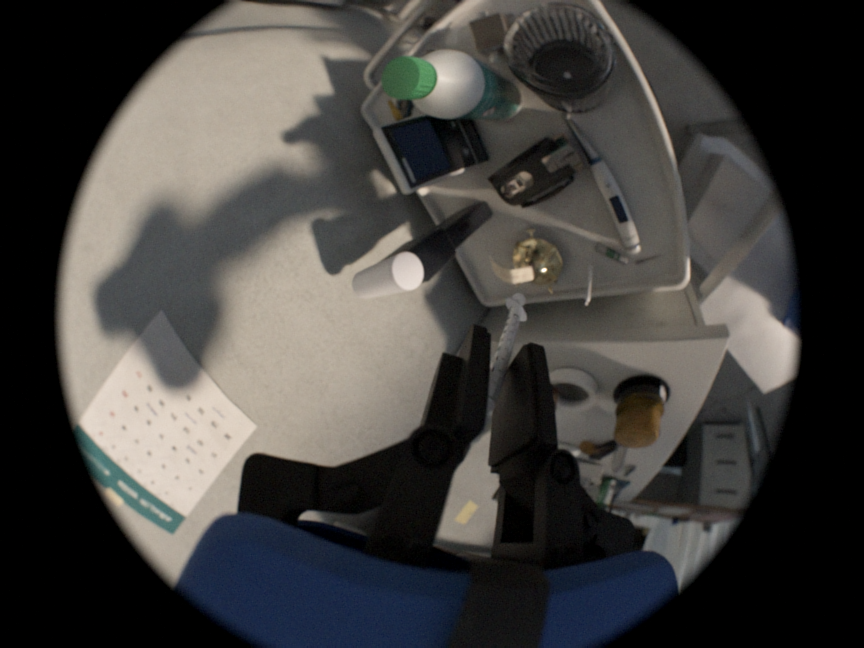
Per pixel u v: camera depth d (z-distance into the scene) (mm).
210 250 202
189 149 146
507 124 222
